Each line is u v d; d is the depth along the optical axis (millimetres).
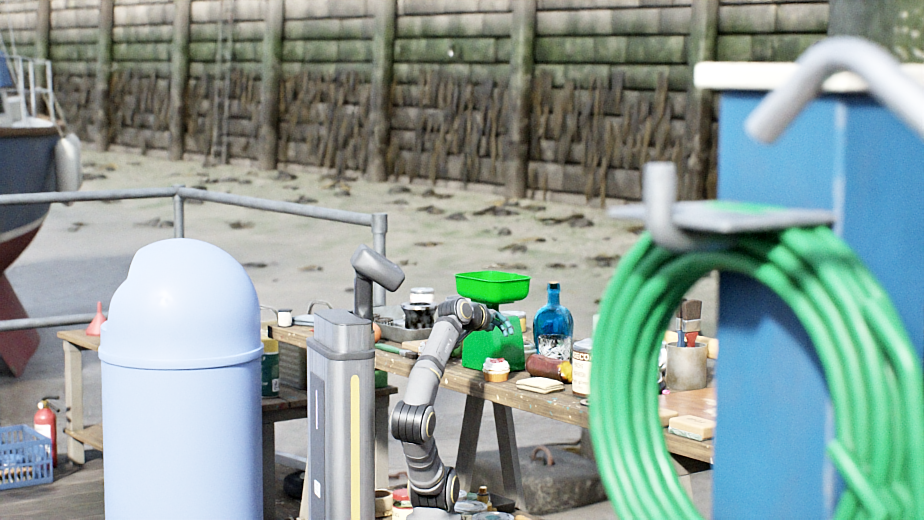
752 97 1398
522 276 4150
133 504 4620
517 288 4084
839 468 1255
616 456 1496
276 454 5612
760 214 1321
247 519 4713
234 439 4644
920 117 995
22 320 6363
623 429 1486
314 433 3725
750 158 1405
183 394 4557
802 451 1378
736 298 1430
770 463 1409
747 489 1434
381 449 5369
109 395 4648
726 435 1451
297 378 5284
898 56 1605
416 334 4500
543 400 3788
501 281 4043
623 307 1473
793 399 1383
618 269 1474
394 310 4935
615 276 1477
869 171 1346
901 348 1212
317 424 3697
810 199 1353
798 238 1297
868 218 1351
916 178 1380
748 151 1407
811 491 1372
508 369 4013
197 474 4592
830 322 1272
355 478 3621
